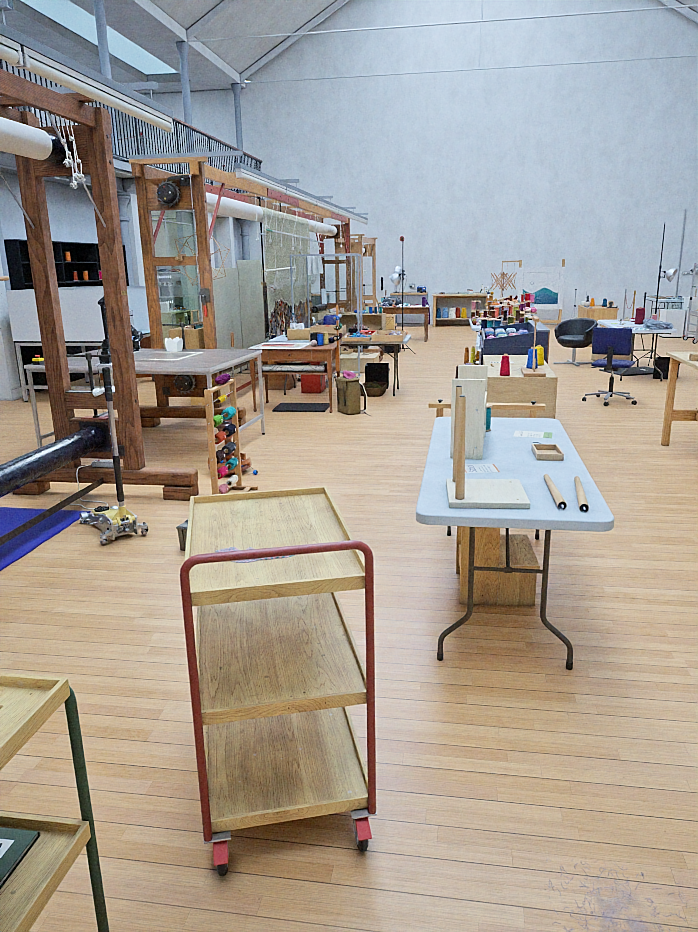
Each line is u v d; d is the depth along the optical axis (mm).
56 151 4542
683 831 2145
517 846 2099
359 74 18261
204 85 18454
